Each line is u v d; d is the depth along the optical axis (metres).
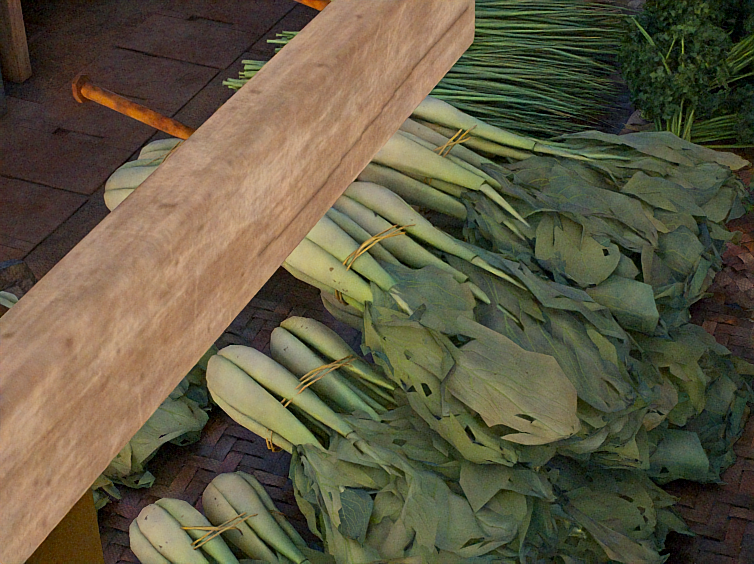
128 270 0.379
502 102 1.566
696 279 1.280
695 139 1.587
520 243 1.273
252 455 1.295
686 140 1.546
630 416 1.201
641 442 1.201
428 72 0.522
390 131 0.504
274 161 0.434
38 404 0.355
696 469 1.242
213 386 1.218
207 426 1.321
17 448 0.351
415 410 1.147
